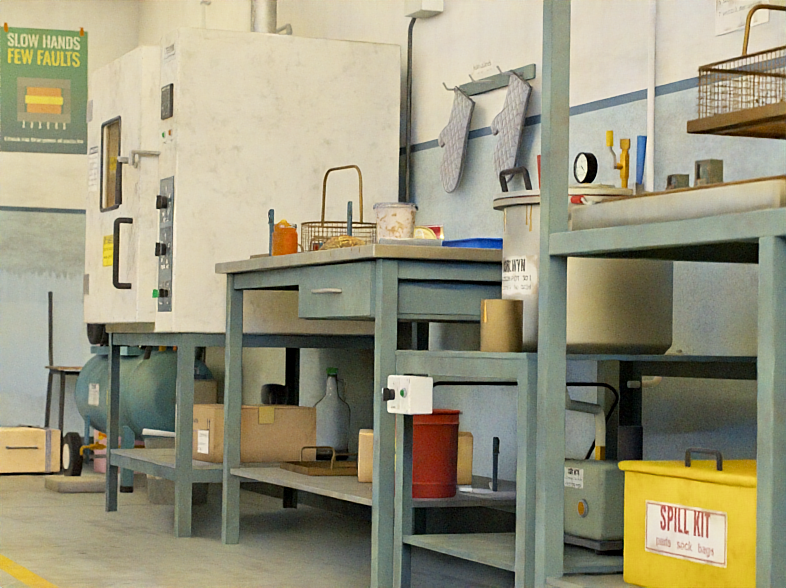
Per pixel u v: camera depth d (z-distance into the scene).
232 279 5.285
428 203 5.672
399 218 4.535
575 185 3.893
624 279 3.765
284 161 5.564
